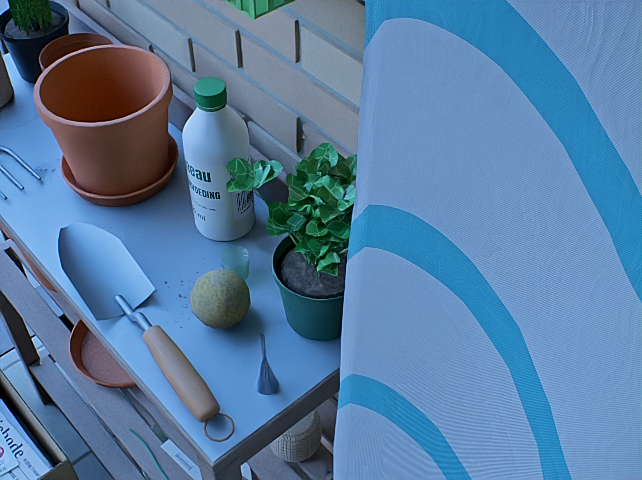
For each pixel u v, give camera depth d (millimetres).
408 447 616
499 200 432
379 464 659
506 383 490
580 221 383
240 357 856
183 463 1127
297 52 849
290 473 1120
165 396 823
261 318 890
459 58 410
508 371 485
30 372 1635
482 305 482
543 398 453
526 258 433
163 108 936
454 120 433
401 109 462
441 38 412
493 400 508
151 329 829
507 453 507
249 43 907
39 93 934
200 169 881
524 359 464
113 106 1045
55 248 959
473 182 443
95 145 922
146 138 946
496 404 507
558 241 403
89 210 1001
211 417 792
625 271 360
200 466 811
